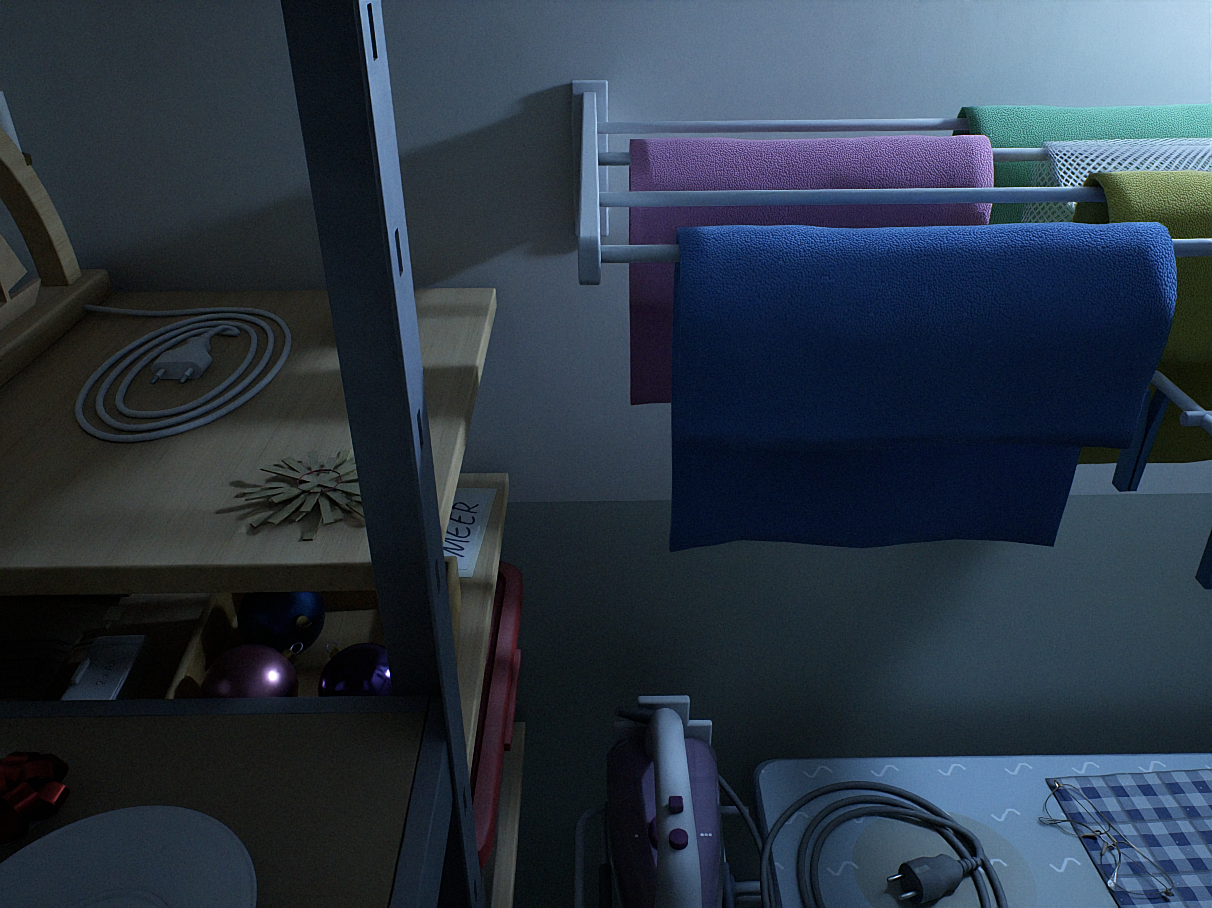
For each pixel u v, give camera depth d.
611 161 0.591
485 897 0.819
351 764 0.453
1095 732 1.088
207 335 0.693
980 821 0.960
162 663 0.672
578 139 0.742
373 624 0.697
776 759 1.034
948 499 0.531
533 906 1.237
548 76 0.724
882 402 0.447
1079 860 0.921
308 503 0.506
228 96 0.728
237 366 0.668
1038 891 0.893
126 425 0.586
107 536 0.493
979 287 0.423
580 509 0.924
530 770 1.108
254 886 0.376
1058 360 0.436
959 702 1.062
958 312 0.424
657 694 1.050
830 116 0.741
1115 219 0.496
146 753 0.459
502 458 0.894
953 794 0.989
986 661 1.031
